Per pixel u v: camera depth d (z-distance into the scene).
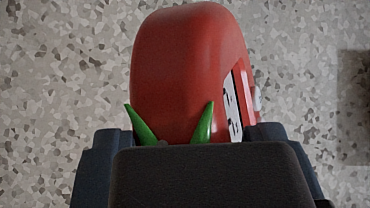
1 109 0.300
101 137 0.173
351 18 0.359
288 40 0.347
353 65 0.362
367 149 0.368
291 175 0.103
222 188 0.100
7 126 0.302
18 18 0.300
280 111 0.348
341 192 0.365
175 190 0.099
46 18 0.304
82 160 0.163
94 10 0.311
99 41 0.313
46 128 0.308
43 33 0.304
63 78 0.309
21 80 0.302
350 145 0.365
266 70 0.344
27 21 0.302
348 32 0.359
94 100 0.315
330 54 0.356
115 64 0.317
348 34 0.359
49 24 0.305
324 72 0.356
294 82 0.350
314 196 0.146
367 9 0.362
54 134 0.309
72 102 0.311
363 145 0.367
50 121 0.308
